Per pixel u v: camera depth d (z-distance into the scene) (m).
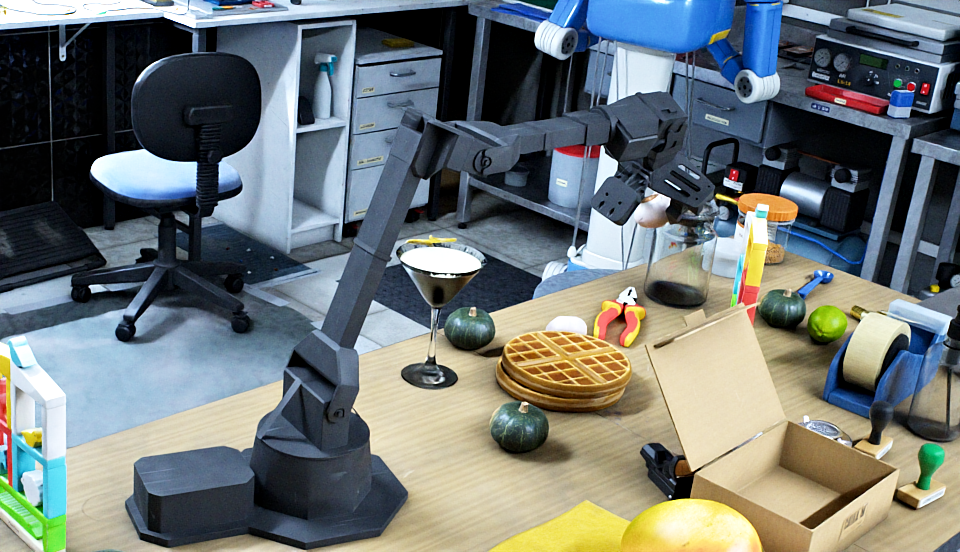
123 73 4.498
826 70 3.900
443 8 4.754
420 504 1.478
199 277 3.987
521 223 5.121
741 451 1.541
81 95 4.412
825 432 1.712
